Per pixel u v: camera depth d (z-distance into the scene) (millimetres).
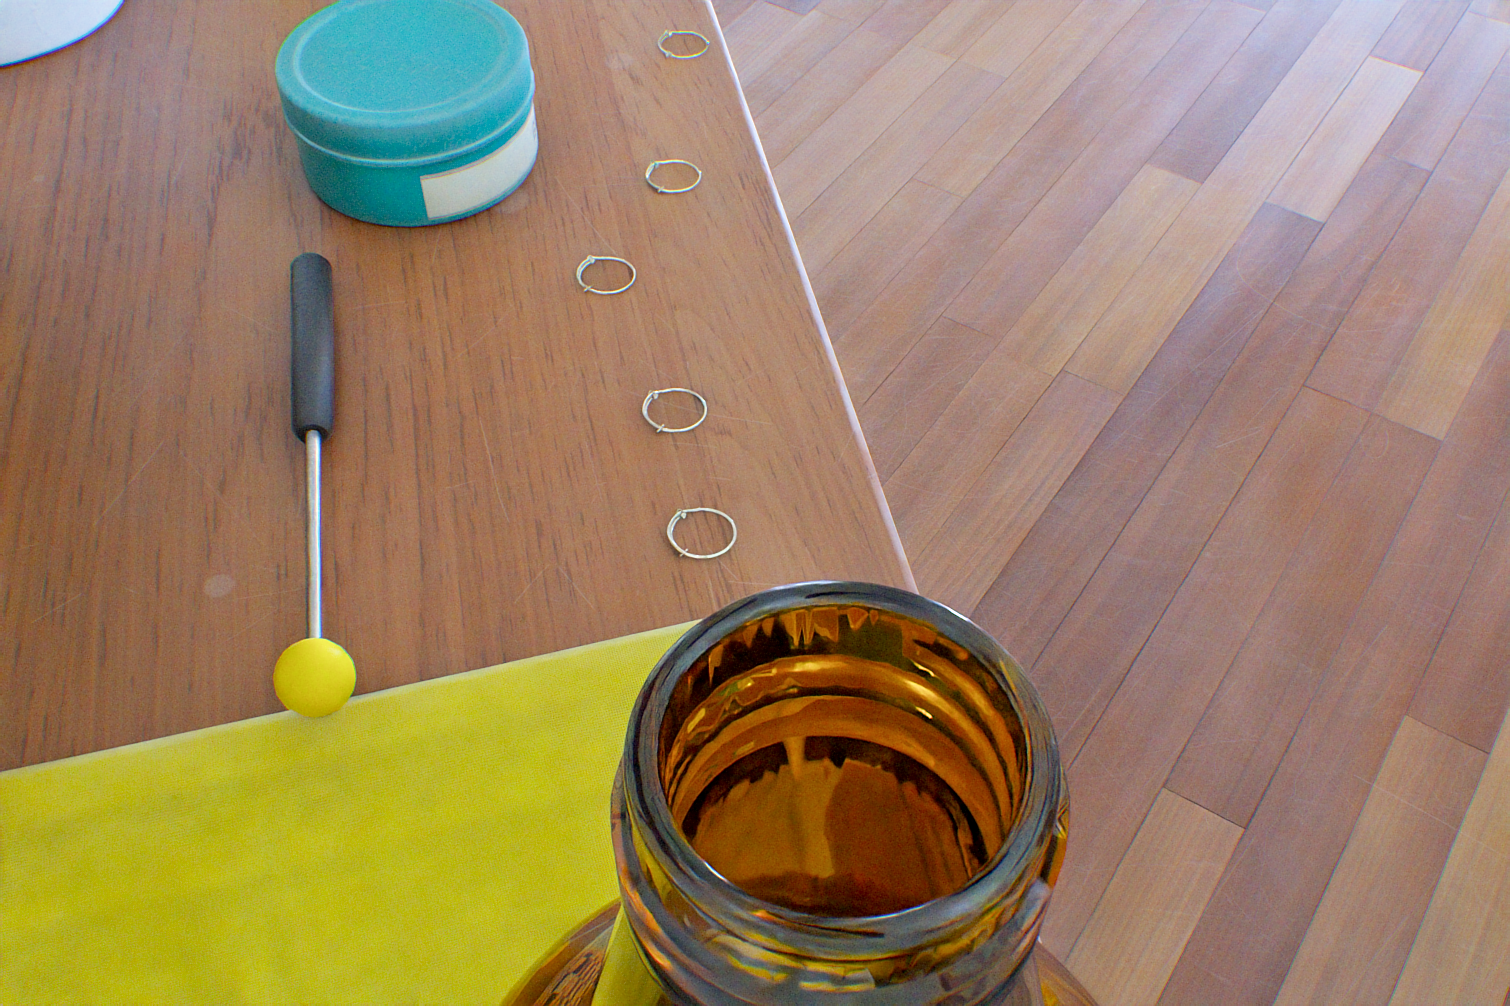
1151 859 1245
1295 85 1949
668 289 487
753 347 470
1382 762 1308
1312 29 2032
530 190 520
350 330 475
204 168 527
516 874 352
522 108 502
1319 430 1557
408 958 339
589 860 354
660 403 454
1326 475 1517
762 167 529
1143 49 2001
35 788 368
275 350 469
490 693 385
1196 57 1989
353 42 504
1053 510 1486
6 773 371
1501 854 1248
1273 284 1701
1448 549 1456
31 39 564
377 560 416
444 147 484
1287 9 2063
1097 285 1700
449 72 493
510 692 385
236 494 431
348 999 333
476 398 456
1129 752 1310
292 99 483
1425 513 1485
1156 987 1175
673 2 596
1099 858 1245
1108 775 1296
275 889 350
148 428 447
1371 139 1875
